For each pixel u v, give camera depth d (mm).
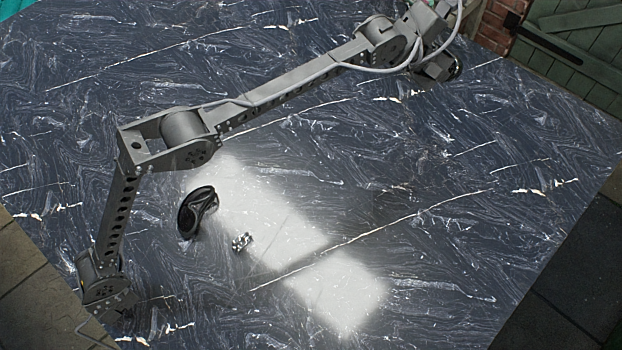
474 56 1425
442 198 1186
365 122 1314
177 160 746
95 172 1261
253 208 1190
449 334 1020
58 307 1932
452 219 1156
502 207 1168
